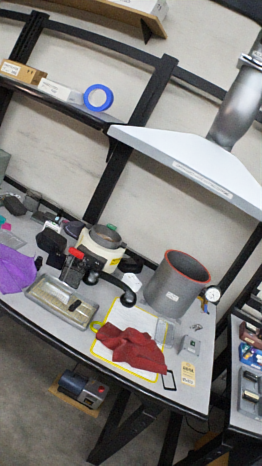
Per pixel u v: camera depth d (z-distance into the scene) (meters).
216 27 1.278
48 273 1.135
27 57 1.447
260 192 1.001
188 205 1.571
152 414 0.957
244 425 0.841
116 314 1.109
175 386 0.902
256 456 0.938
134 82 1.463
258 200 1.004
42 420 1.310
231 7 1.200
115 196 1.654
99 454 1.116
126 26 1.382
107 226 1.334
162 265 1.234
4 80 1.154
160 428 1.567
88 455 1.230
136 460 1.302
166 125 1.488
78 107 1.158
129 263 1.397
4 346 1.615
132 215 1.659
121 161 1.453
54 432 1.276
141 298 1.277
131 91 1.480
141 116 1.417
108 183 1.548
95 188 1.669
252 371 1.097
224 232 1.561
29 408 1.339
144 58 1.296
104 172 1.488
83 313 0.995
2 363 1.505
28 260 1.137
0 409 1.245
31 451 1.116
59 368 1.678
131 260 1.429
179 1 1.276
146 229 1.661
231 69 1.327
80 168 1.659
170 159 1.039
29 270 1.091
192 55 1.354
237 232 1.544
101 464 1.207
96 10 1.301
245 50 1.279
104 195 1.570
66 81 1.542
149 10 1.107
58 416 1.377
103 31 1.416
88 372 1.752
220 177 1.017
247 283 1.508
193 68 1.373
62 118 1.606
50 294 1.000
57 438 1.251
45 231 1.238
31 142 1.688
